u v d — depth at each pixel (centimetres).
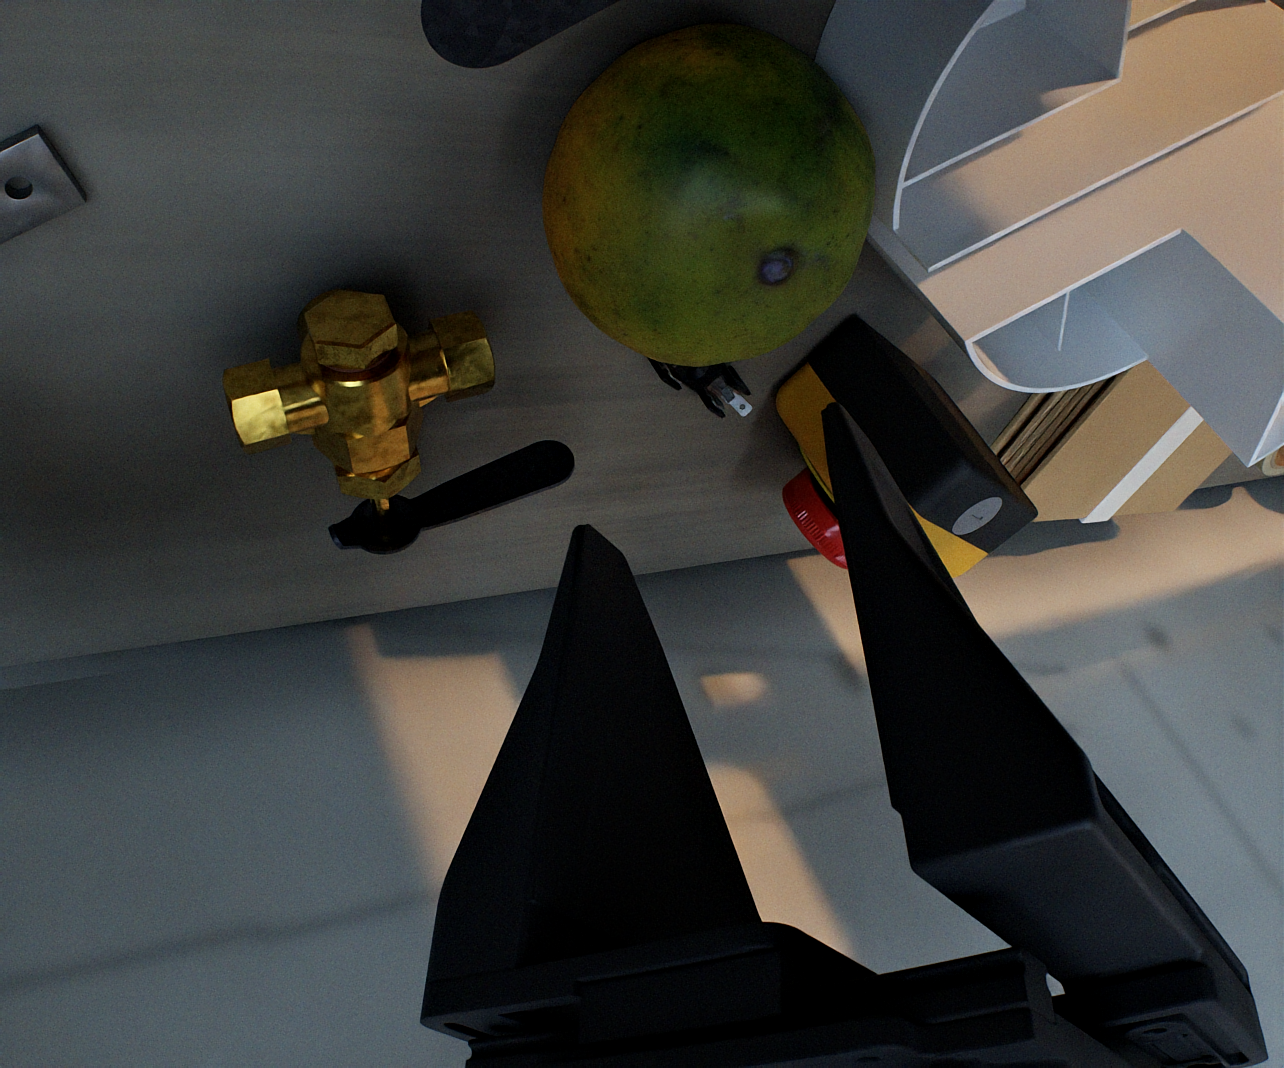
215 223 22.8
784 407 35.7
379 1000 29.8
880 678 12.4
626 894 15.7
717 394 34.5
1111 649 51.2
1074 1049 10.5
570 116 22.0
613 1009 12.3
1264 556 62.4
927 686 11.9
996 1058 10.1
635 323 23.1
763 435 38.5
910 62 22.7
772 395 36.7
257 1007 28.6
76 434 25.8
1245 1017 13.9
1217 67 25.2
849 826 39.2
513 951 13.7
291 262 24.5
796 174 20.5
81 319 23.3
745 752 40.0
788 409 35.5
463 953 14.3
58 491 27.1
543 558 39.2
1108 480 47.9
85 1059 26.1
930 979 10.7
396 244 25.4
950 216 25.2
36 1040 25.9
